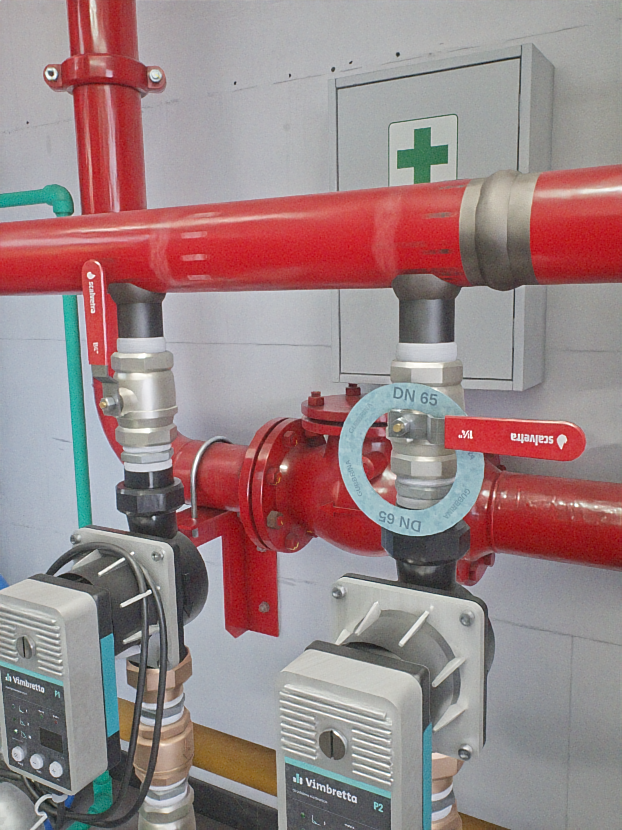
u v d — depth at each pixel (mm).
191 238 634
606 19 1043
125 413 708
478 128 1028
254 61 1324
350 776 489
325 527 1128
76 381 1352
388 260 553
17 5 1582
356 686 480
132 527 741
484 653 557
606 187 475
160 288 685
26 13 1573
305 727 501
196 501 1272
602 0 1042
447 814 630
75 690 622
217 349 1457
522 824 1284
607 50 1047
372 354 1157
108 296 1318
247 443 1455
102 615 644
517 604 1231
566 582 1185
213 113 1382
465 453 540
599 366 1114
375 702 471
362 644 597
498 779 1294
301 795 512
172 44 1404
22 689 648
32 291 768
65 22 1524
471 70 1022
